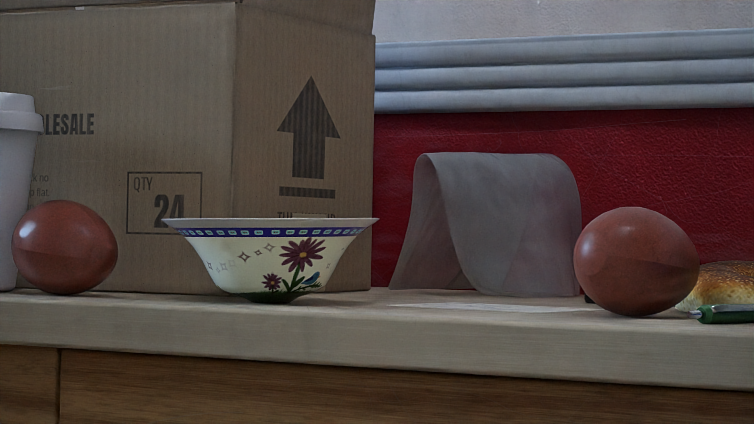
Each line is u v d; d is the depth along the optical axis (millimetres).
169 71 1152
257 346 963
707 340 836
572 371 870
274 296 1035
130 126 1165
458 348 902
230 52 1131
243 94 1138
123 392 1044
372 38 1300
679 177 1306
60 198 1190
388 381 954
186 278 1143
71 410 1063
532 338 881
